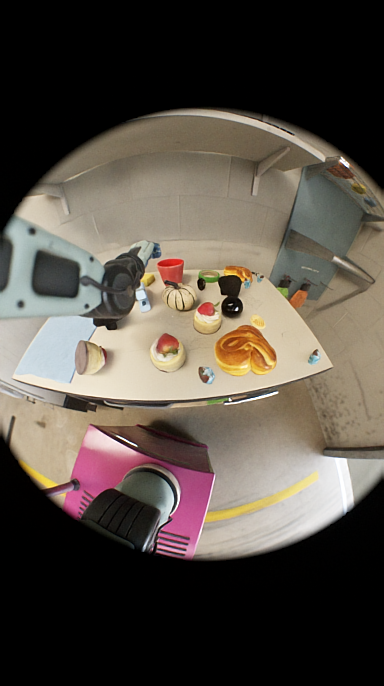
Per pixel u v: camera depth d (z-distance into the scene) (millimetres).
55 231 256
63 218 234
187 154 193
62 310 62
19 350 278
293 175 230
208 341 309
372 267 357
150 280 471
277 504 374
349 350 606
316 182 219
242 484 524
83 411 701
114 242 417
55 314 57
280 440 730
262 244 520
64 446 475
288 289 743
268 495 440
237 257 576
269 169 231
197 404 782
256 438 759
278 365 273
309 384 997
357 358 537
